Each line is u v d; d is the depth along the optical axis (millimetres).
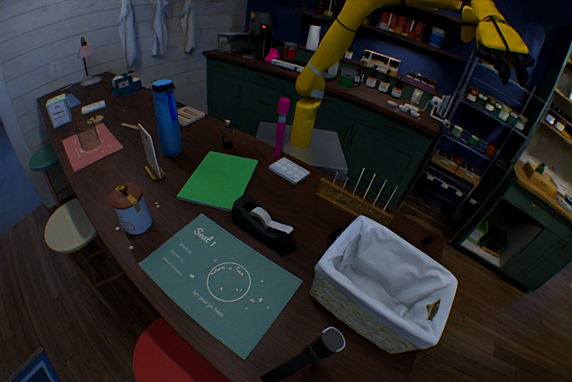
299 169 749
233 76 2139
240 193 633
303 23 1998
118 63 1464
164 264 449
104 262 1255
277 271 487
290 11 1807
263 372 335
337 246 388
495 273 1645
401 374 347
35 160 957
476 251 1679
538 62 1042
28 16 639
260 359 351
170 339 556
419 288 409
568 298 1408
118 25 1266
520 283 1512
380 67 1734
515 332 1203
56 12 804
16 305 794
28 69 847
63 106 751
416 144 1524
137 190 461
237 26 2264
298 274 493
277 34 2209
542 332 1163
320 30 1881
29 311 820
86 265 1199
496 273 1642
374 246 446
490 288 1522
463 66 1453
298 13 1783
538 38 945
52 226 706
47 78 1014
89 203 522
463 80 1511
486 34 306
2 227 1116
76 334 871
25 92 904
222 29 2133
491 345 1146
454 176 1959
